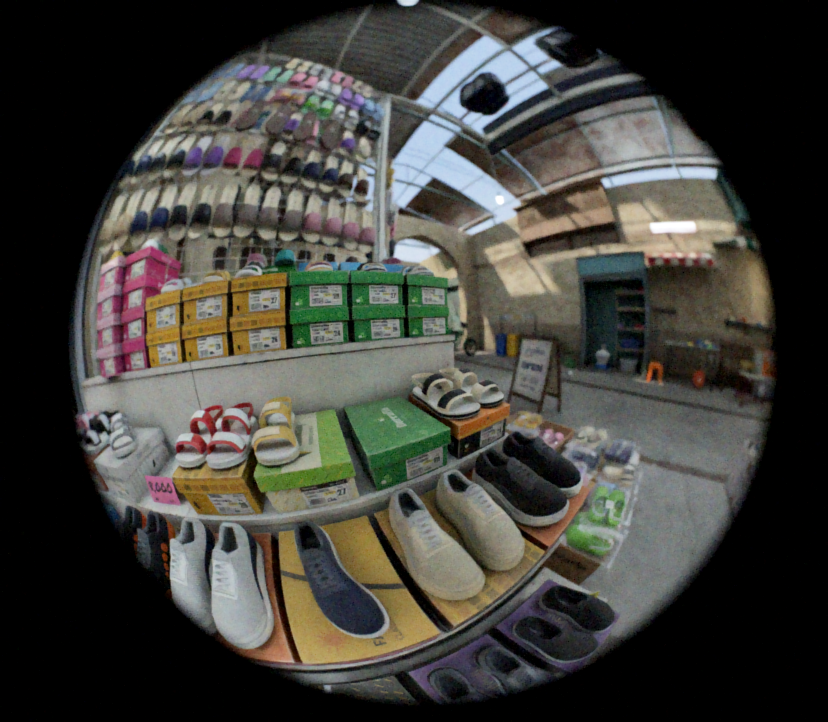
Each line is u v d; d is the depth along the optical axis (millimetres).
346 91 462
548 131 1840
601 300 3239
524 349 2053
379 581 136
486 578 133
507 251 5323
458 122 1166
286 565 124
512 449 338
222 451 185
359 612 71
